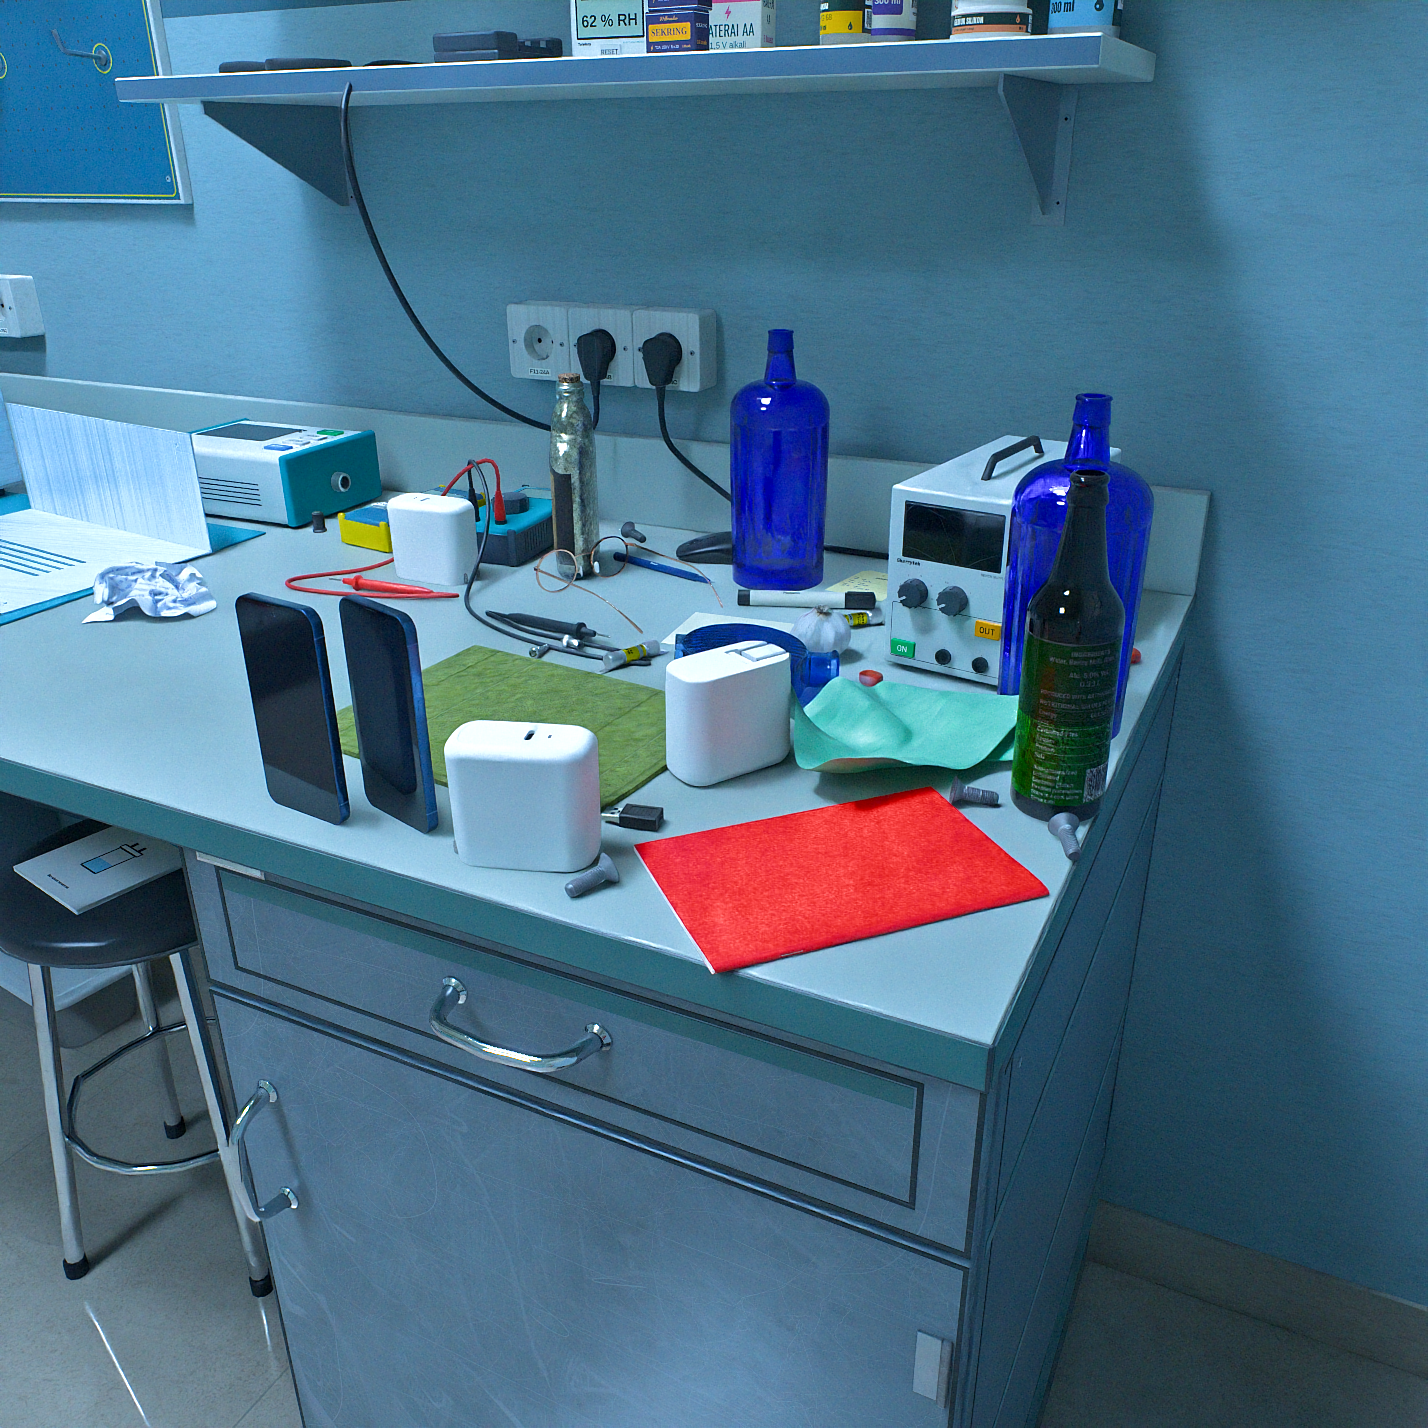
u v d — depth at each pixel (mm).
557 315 1381
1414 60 992
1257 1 1023
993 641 973
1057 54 890
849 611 1168
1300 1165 1406
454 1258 934
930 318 1238
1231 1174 1451
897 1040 624
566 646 1076
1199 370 1146
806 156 1234
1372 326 1072
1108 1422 1384
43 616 1173
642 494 1432
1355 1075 1336
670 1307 839
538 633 1111
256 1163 1011
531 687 995
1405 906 1245
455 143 1403
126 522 1412
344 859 767
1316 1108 1371
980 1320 758
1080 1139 1166
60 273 1760
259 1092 953
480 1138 863
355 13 1398
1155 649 1073
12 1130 1813
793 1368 805
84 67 1581
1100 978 1061
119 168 1617
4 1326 1509
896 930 687
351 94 1178
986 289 1204
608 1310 871
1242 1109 1413
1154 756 1150
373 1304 1011
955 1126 670
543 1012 785
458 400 1533
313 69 1173
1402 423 1089
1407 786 1201
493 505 1344
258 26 1461
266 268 1591
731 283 1318
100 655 1080
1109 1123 1487
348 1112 924
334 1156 955
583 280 1395
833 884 727
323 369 1611
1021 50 899
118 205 1663
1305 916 1295
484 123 1377
